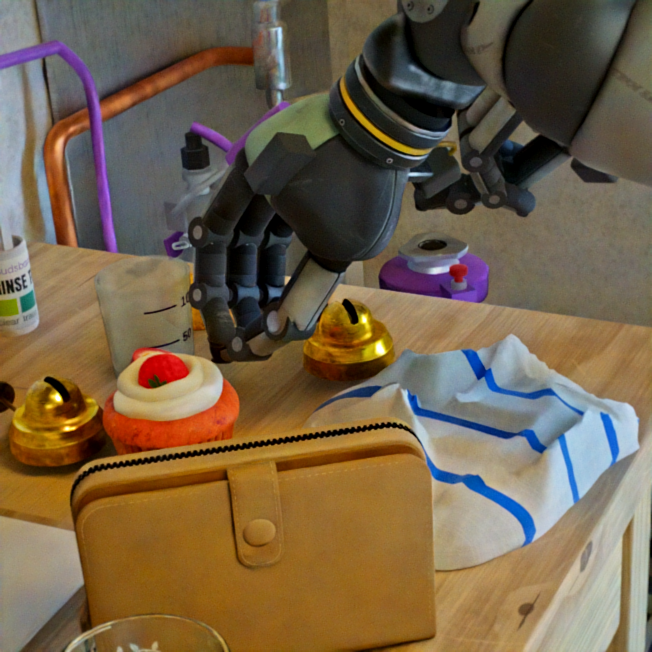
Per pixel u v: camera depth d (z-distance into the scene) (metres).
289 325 0.752
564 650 0.806
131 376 0.757
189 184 1.176
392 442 0.596
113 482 0.581
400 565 0.610
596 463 0.749
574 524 0.716
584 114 0.593
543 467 0.706
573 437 0.730
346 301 0.877
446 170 0.789
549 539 0.706
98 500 0.572
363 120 0.688
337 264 0.734
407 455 0.588
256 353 0.777
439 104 0.697
